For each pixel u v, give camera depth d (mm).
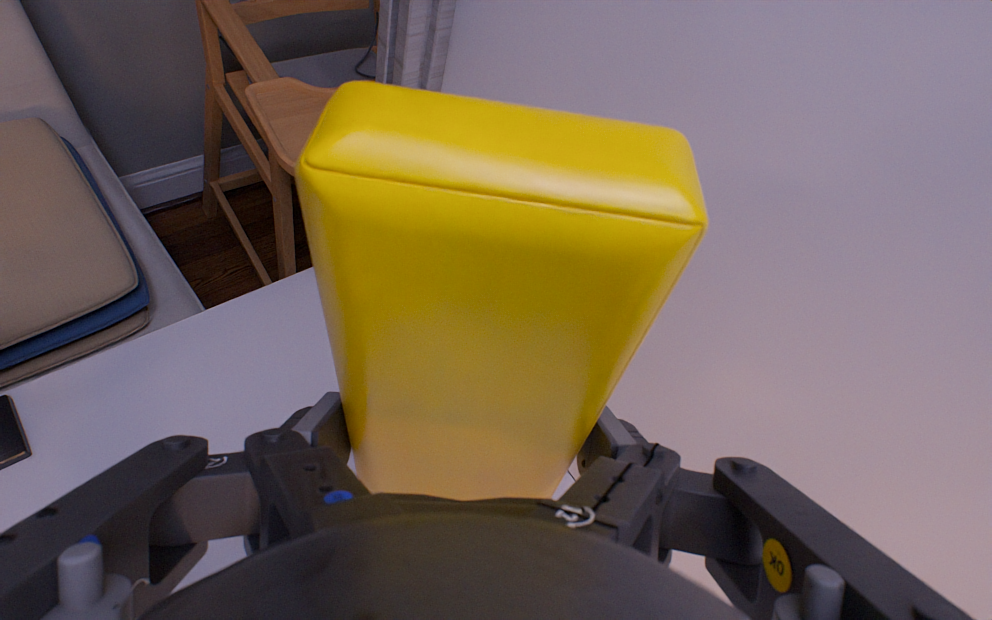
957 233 208
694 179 85
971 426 233
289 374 539
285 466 95
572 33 317
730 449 354
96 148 1030
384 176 78
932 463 252
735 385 328
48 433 465
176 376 514
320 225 85
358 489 88
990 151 191
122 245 802
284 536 99
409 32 383
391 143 78
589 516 78
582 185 79
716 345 327
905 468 264
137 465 103
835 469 296
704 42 257
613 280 86
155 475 100
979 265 207
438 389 119
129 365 509
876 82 209
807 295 268
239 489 114
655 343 370
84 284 744
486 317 97
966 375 226
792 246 263
